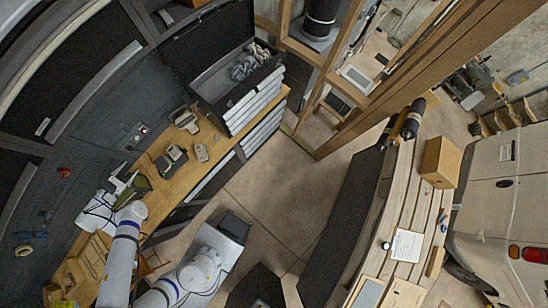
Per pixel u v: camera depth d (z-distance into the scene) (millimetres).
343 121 1890
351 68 1453
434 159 817
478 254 888
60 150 559
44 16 107
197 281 680
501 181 912
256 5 1000
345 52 1814
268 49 905
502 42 1166
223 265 950
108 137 855
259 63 909
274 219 1914
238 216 1928
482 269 901
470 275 1178
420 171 904
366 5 1058
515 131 948
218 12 600
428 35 698
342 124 2013
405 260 774
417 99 700
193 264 721
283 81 1850
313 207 1940
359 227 1130
